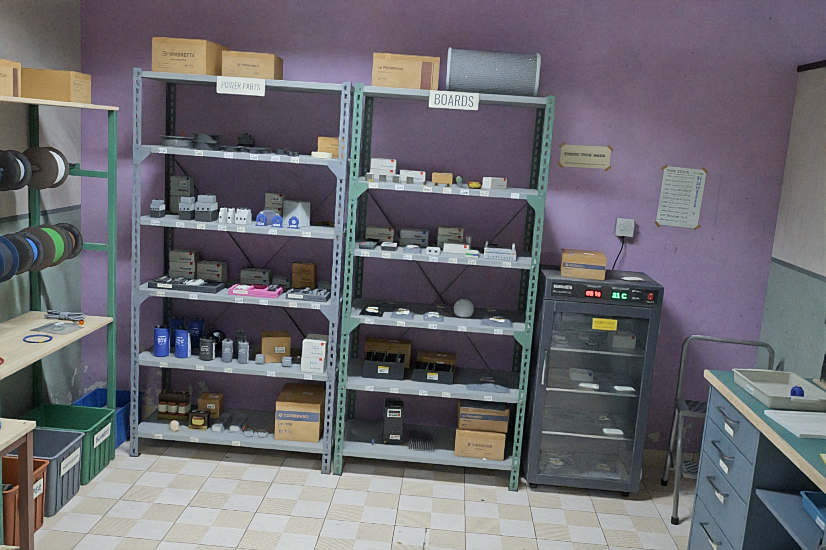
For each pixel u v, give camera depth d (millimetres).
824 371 2941
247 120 4083
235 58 3655
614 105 3959
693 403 3821
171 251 4047
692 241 4048
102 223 4221
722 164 3975
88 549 3068
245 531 3287
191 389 4348
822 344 3421
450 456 3883
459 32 3946
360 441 3992
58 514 3319
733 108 3927
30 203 3681
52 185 3446
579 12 3895
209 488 3650
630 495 3889
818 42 3852
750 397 2746
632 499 3846
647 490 3960
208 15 4006
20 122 3571
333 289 3731
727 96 3919
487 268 4136
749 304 4084
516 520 3548
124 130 4130
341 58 4002
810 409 2632
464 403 3883
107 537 3165
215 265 4041
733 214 4013
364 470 3963
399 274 4170
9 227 3548
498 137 4020
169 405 4081
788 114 3916
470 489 3831
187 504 3483
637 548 3373
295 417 3918
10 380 3656
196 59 3644
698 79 3914
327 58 4006
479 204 4083
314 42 3997
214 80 3605
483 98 3546
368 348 4109
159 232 4210
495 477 3988
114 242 3695
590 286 3653
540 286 3878
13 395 3691
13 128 3518
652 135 3972
